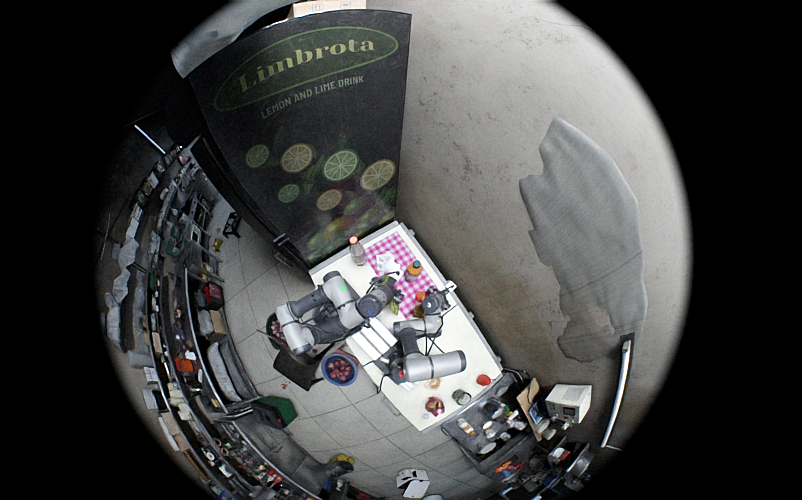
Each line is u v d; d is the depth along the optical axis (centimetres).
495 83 20.1
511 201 42.3
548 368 44.6
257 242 196.1
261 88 15.1
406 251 103.7
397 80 33.0
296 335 47.0
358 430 119.3
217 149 19.2
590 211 17.7
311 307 52.1
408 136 65.8
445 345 85.1
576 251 26.1
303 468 47.4
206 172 20.8
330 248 96.2
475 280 81.5
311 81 22.3
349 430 118.3
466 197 59.5
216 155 20.2
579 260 25.6
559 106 10.2
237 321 154.7
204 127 10.3
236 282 173.7
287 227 62.7
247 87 11.7
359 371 150.1
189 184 134.3
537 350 52.0
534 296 48.1
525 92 15.5
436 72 30.0
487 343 90.4
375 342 81.6
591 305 22.1
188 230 122.5
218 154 20.6
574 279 28.6
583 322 25.4
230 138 20.3
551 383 41.3
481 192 51.6
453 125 43.3
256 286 174.8
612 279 13.3
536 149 25.0
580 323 26.8
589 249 21.3
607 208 11.8
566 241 28.7
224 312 155.6
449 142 50.0
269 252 191.7
